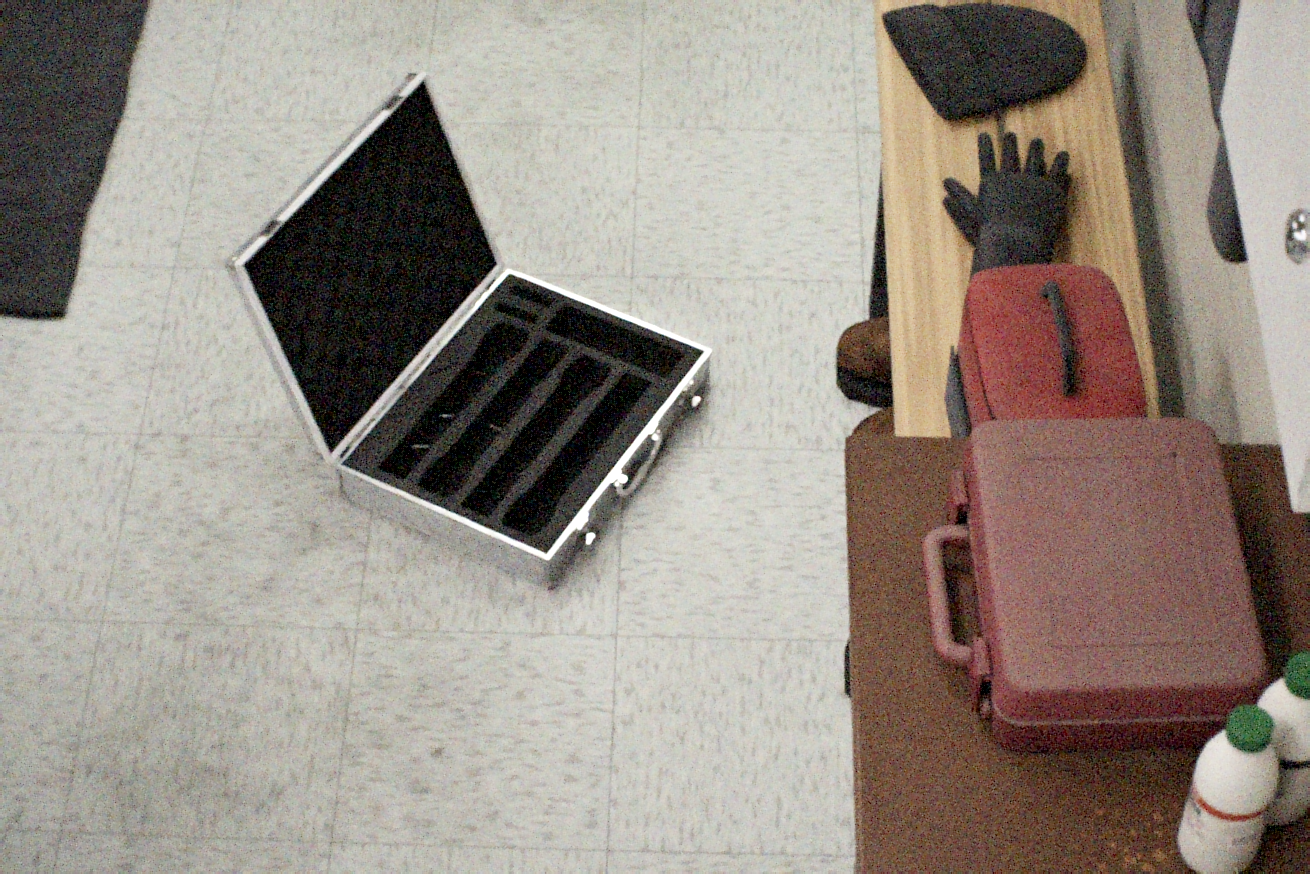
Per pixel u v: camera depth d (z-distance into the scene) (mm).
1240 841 2063
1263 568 2324
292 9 4051
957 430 2780
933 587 2264
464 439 3402
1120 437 2310
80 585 3290
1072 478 2278
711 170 3810
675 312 3617
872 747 2194
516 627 3253
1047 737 2168
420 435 3427
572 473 3409
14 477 3409
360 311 3383
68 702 3169
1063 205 3112
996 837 2134
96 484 3402
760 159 3826
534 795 3088
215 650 3225
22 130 3853
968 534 2304
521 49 3988
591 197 3770
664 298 3635
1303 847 2127
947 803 2156
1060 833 2137
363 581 3300
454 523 3301
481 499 3362
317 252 3300
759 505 3388
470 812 3071
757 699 3183
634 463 3396
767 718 3164
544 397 3433
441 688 3190
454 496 3318
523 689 3190
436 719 3159
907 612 2289
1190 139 3026
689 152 3835
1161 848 2127
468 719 3160
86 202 3743
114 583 3293
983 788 2166
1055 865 2116
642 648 3233
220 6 4056
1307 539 2346
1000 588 2196
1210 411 2882
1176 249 3105
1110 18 3627
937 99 3230
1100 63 3287
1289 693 2045
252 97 3912
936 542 2296
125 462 3428
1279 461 2409
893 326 2981
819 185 3790
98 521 3361
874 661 2253
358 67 3958
